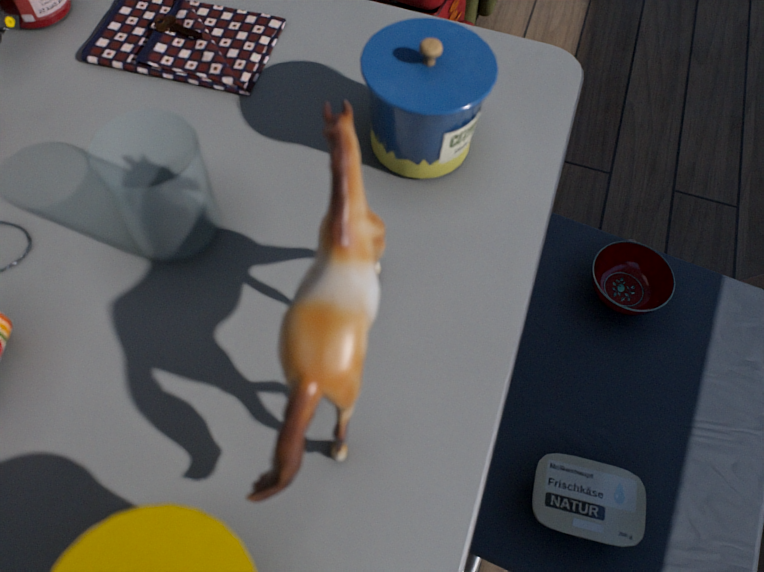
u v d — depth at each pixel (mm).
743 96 1643
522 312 506
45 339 480
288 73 630
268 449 445
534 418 734
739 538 677
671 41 1739
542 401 745
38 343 478
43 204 541
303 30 662
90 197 546
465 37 527
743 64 1704
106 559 321
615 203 1454
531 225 549
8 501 421
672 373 769
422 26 531
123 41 633
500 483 696
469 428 458
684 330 798
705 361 778
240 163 571
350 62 641
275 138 587
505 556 659
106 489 427
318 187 561
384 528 422
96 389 462
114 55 622
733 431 735
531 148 593
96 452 439
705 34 1759
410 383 473
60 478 430
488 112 614
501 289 516
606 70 1673
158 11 657
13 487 426
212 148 579
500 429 726
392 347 487
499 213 554
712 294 826
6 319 456
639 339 790
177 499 426
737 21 1792
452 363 482
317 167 572
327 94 618
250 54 633
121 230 531
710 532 679
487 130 602
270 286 510
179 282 508
